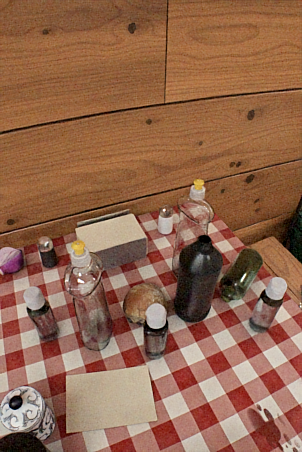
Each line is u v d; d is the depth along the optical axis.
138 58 0.664
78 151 0.753
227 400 0.534
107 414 0.517
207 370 0.580
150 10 0.606
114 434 0.493
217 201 1.074
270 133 0.968
